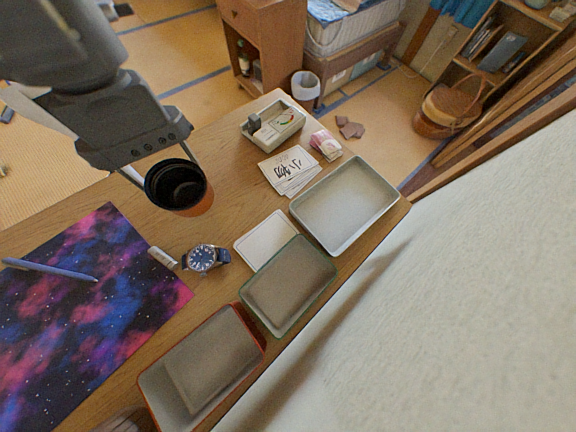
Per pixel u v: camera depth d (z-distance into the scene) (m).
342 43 1.277
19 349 0.246
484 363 0.111
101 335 0.260
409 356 0.156
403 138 1.511
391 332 0.197
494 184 0.291
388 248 0.448
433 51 1.670
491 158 0.402
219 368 0.260
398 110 1.623
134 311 0.274
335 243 0.340
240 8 0.952
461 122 1.358
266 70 1.145
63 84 0.133
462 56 1.415
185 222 0.329
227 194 0.356
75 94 0.149
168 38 1.655
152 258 0.302
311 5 1.111
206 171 0.369
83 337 0.257
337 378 0.204
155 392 0.217
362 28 1.296
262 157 0.394
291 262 0.321
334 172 0.381
